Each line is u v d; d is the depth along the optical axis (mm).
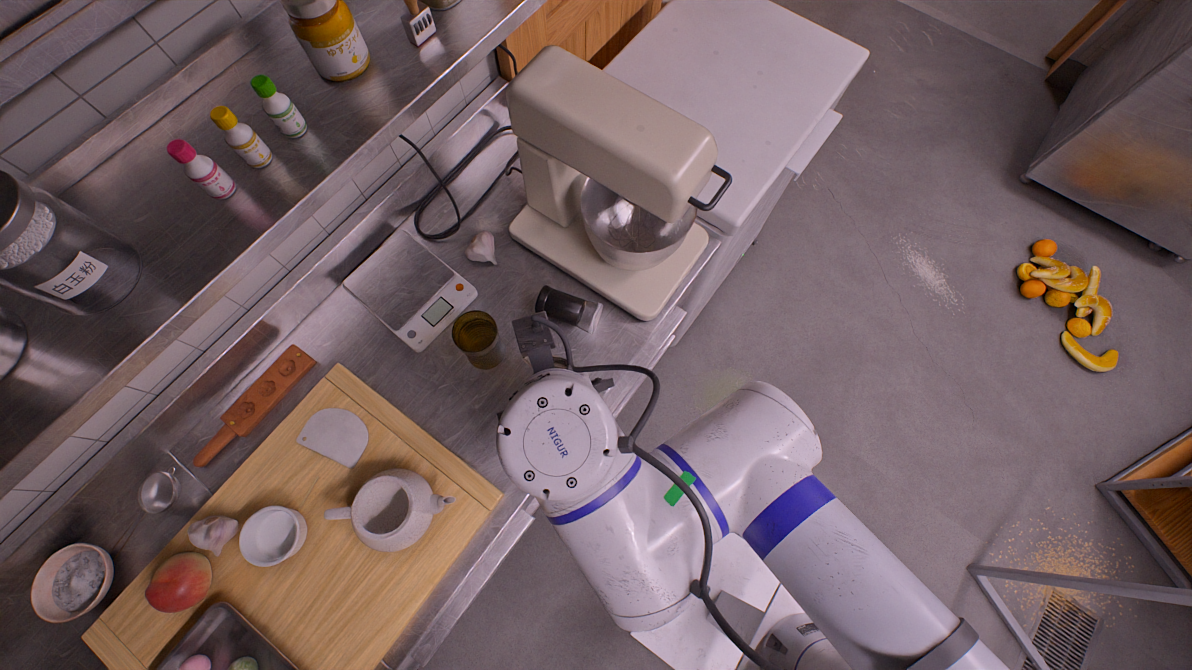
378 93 637
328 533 845
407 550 836
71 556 841
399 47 663
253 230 570
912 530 1624
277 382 947
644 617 422
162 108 617
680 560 431
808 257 1956
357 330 999
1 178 441
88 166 590
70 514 822
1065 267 1801
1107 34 2018
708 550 407
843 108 2203
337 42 592
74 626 824
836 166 2100
